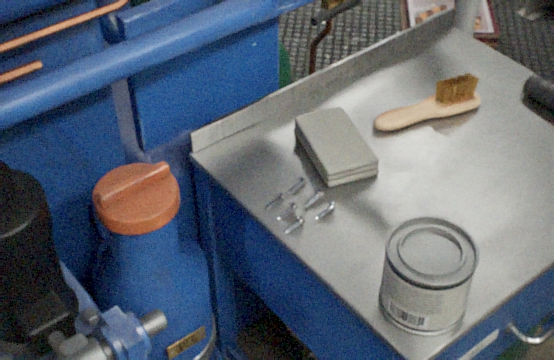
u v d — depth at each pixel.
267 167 0.903
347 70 1.023
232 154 0.919
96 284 0.837
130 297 0.812
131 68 0.700
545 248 0.811
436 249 0.712
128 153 0.990
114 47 0.697
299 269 0.835
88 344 0.650
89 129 0.848
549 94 0.965
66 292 0.777
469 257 0.704
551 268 0.803
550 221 0.840
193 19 0.733
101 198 0.741
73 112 0.821
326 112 0.937
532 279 0.783
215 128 0.920
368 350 0.788
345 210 0.852
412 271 0.692
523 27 2.714
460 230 0.727
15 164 0.810
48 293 0.735
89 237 0.942
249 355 1.175
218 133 0.928
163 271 0.814
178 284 0.823
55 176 0.854
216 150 0.925
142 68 0.711
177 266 0.826
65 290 0.772
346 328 0.806
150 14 0.865
